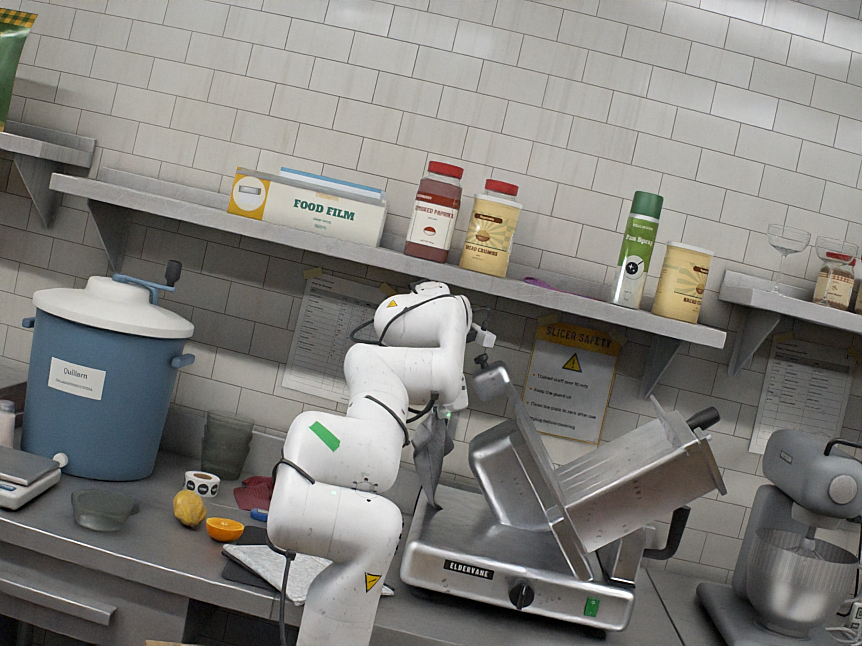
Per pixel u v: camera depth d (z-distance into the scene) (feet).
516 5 7.702
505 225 6.927
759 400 7.772
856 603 7.122
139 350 6.632
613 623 5.867
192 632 5.926
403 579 5.921
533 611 5.892
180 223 7.876
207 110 7.827
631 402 7.810
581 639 5.898
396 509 4.324
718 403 7.785
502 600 5.888
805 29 7.625
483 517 6.799
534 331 7.813
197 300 7.899
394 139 7.785
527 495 6.726
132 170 7.871
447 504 6.921
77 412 6.551
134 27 7.819
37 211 7.916
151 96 7.839
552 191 7.758
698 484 5.606
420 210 6.924
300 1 7.762
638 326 6.801
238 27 7.789
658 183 7.725
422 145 7.779
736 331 7.755
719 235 7.726
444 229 6.921
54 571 5.543
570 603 5.871
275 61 7.790
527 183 7.763
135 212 7.886
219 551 5.948
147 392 6.762
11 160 7.906
